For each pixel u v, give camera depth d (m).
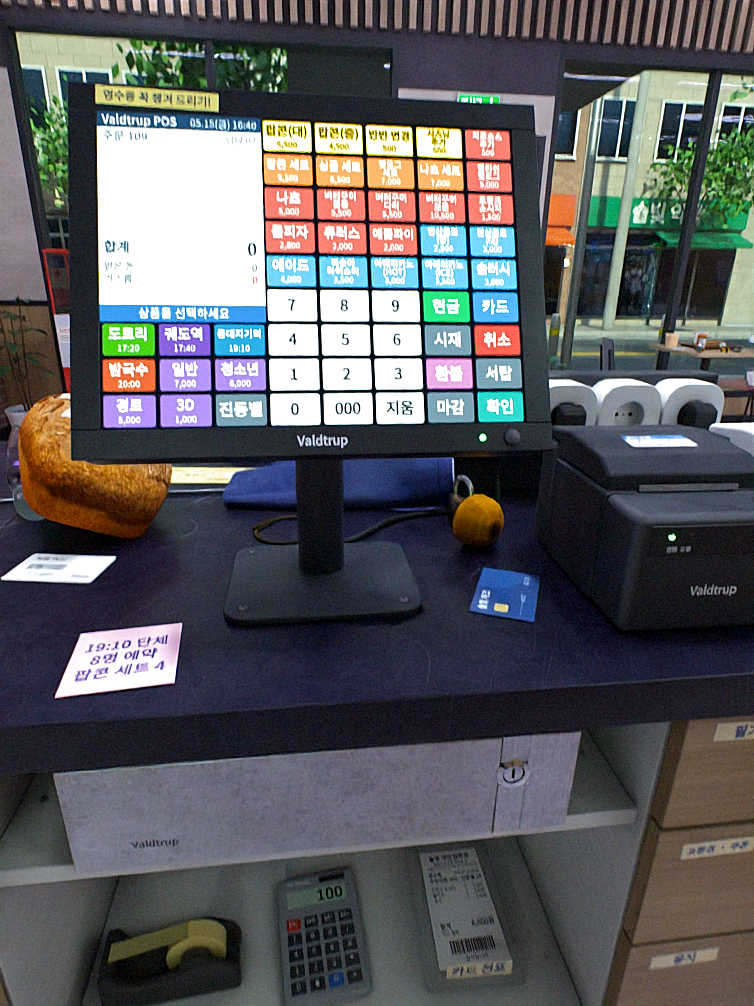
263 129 0.427
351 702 0.392
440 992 0.671
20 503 0.661
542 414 0.438
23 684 0.404
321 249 0.427
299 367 0.420
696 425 0.720
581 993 0.663
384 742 0.407
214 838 0.469
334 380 0.423
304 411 0.419
